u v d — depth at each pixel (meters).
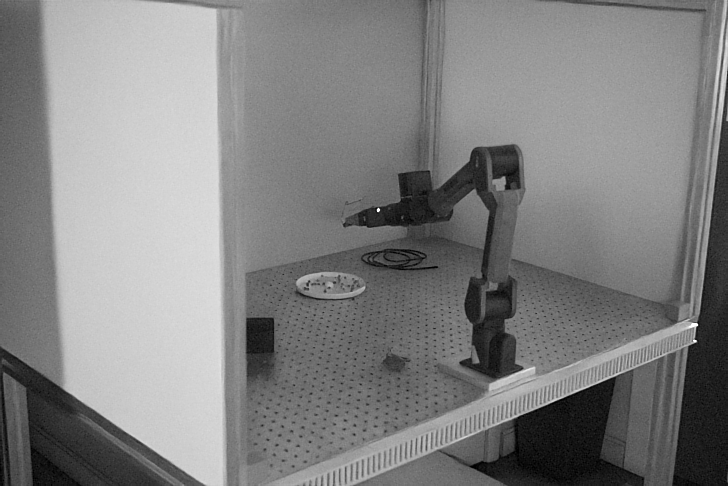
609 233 2.654
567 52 2.657
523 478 3.582
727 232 3.240
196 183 1.555
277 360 2.181
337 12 2.739
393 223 2.372
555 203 2.765
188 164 1.562
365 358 2.202
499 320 2.099
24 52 1.904
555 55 2.686
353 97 2.839
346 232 2.930
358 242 2.968
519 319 2.447
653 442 2.587
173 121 1.573
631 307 2.544
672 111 2.465
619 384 3.631
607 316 2.480
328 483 1.757
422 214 2.247
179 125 1.563
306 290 2.584
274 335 2.315
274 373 2.117
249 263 2.729
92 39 1.713
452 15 2.921
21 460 2.360
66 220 1.890
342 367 2.154
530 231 2.843
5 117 2.009
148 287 1.711
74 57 1.768
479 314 2.070
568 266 2.767
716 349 3.335
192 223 1.581
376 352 2.235
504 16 2.786
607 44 2.566
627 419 3.631
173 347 1.684
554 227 2.780
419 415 1.947
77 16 1.737
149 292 1.712
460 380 2.105
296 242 2.818
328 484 1.758
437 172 3.059
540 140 2.767
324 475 1.743
